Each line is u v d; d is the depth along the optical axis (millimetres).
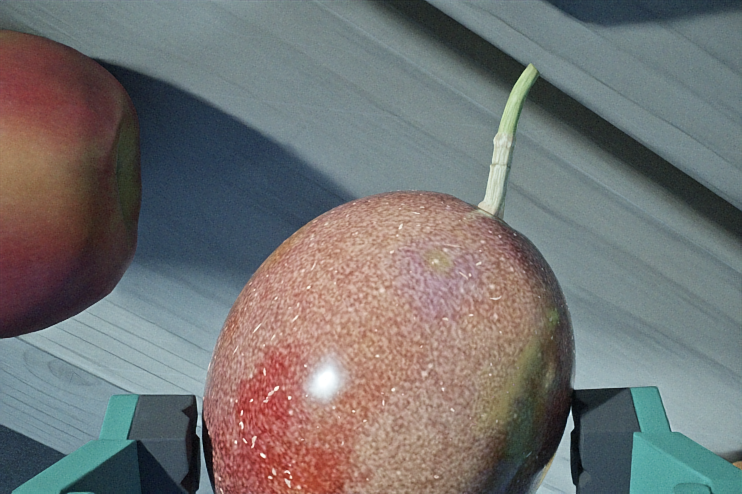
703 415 432
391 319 262
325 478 262
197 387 429
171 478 277
